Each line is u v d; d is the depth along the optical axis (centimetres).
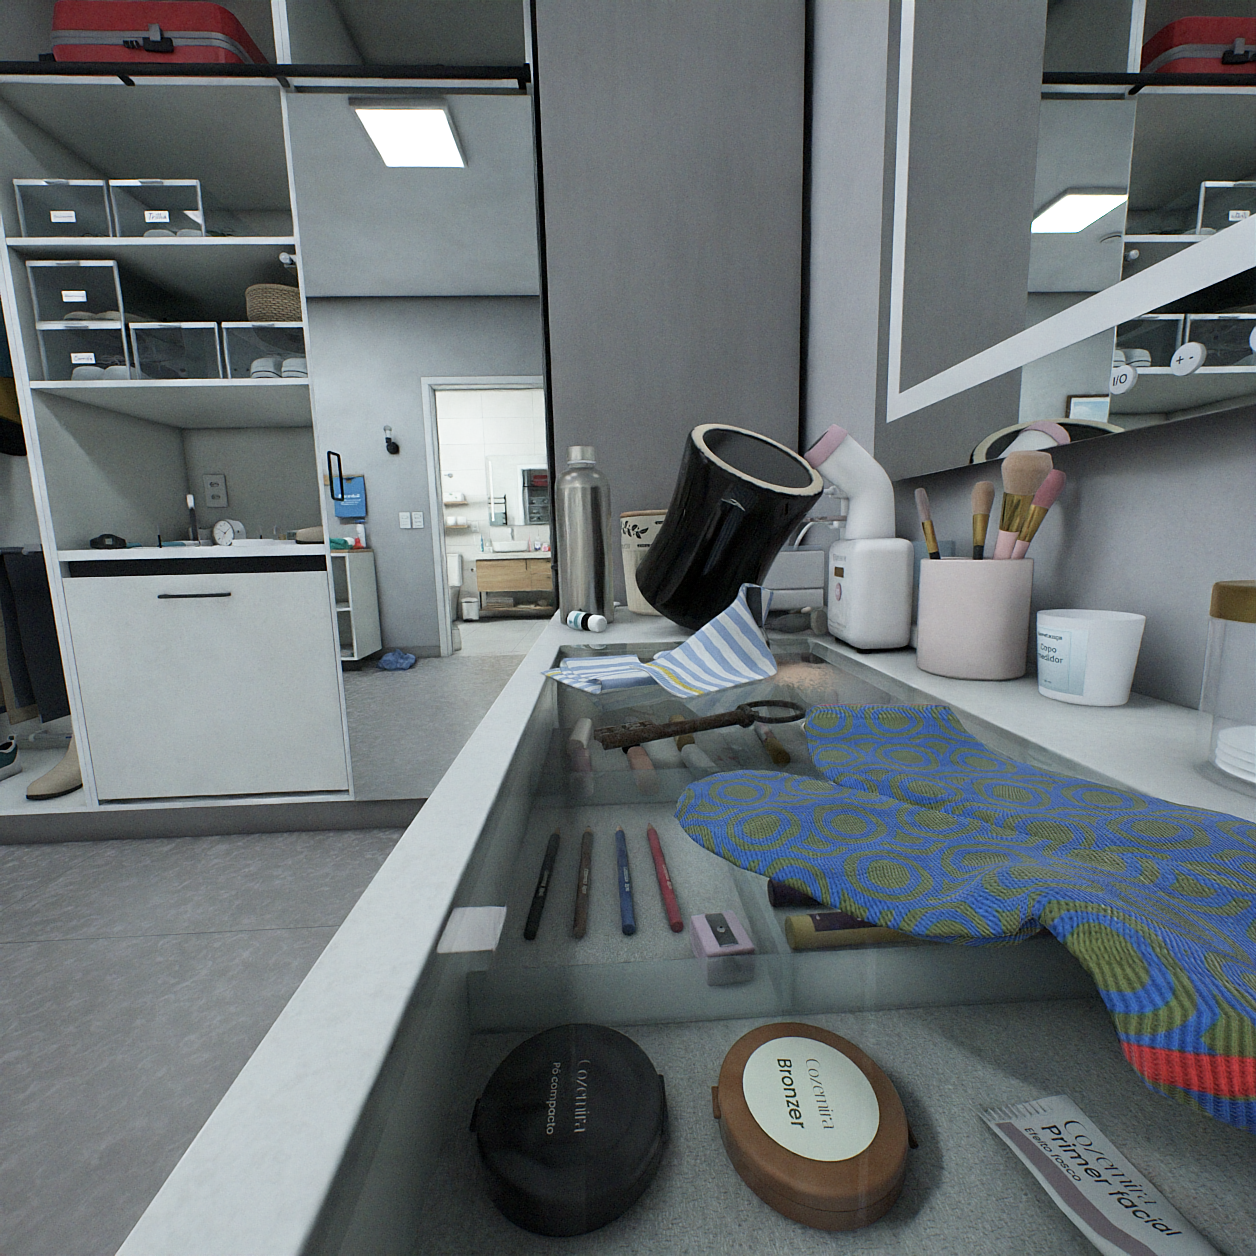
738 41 100.5
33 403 161.5
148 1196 79.7
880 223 80.4
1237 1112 11.2
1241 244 32.4
